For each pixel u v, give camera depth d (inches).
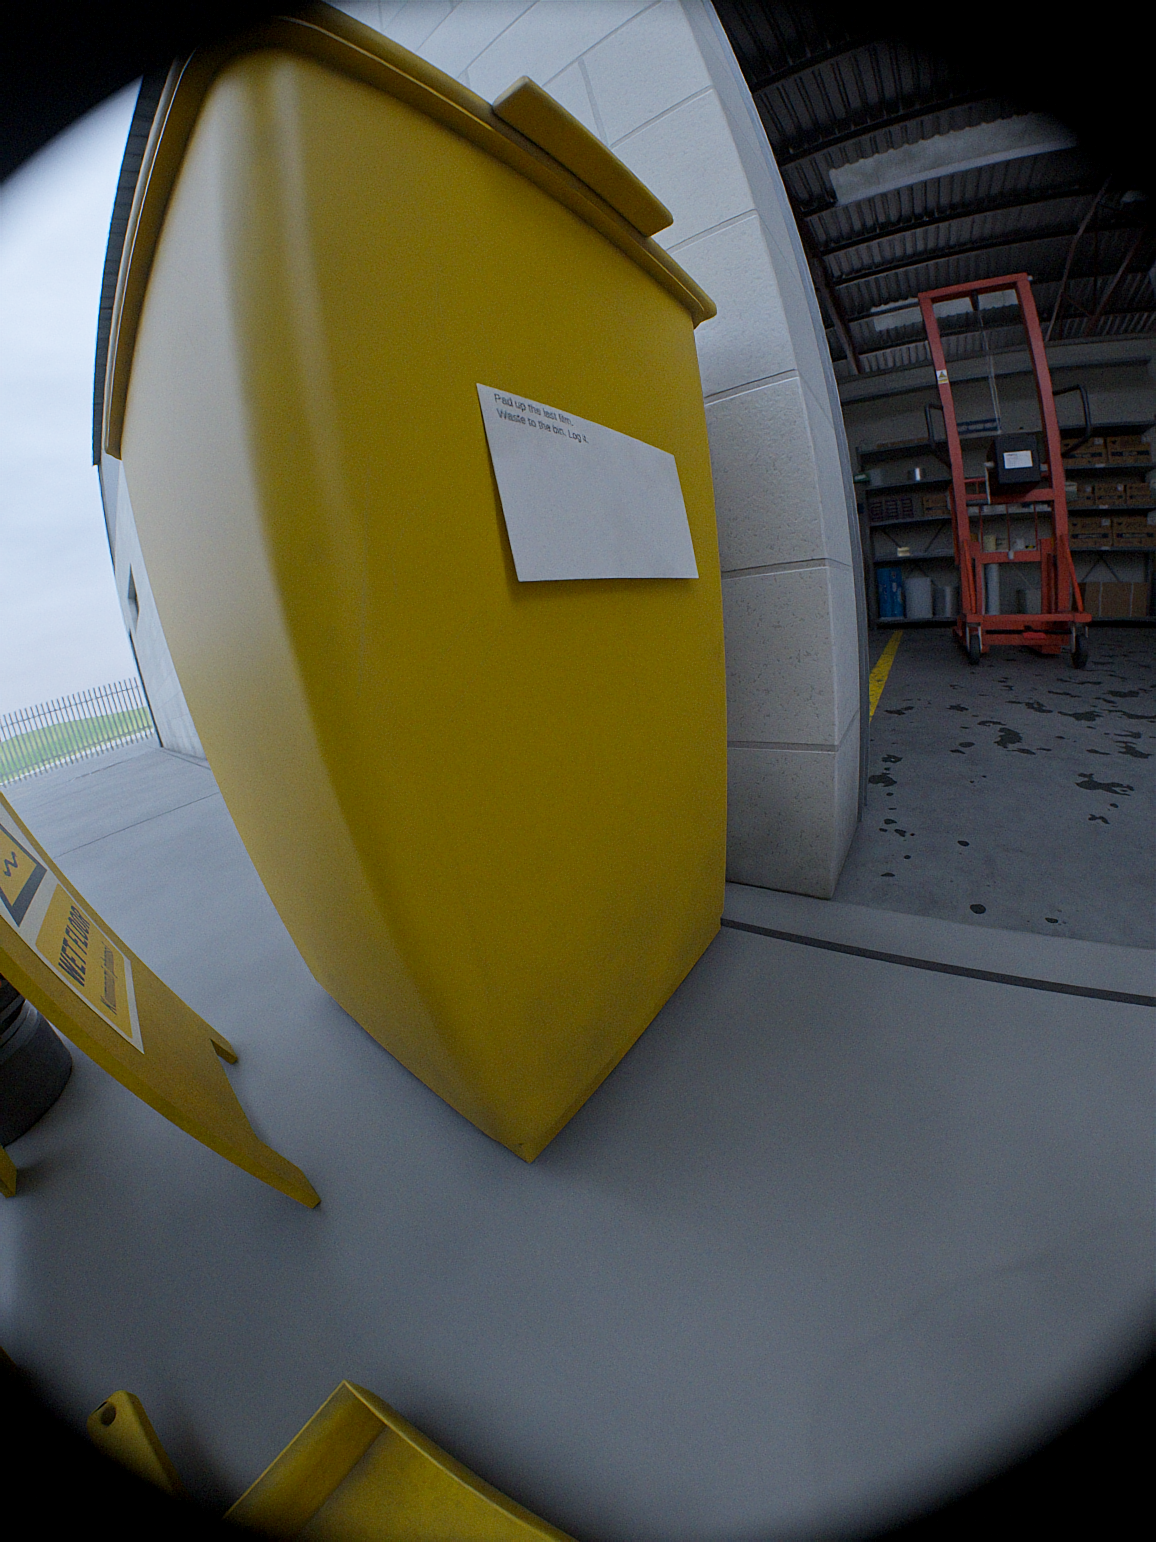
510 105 4.79
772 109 94.79
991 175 107.31
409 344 5.94
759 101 90.69
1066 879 17.34
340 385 5.32
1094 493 99.63
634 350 10.54
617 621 11.28
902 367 129.53
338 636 6.35
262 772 10.32
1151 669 51.20
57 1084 13.64
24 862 9.43
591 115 12.34
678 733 14.46
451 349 6.53
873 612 162.51
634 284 10.17
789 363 14.12
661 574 11.98
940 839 23.85
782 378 14.54
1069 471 102.27
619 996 13.70
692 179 12.17
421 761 7.52
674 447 12.63
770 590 18.38
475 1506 3.71
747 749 21.64
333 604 6.19
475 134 5.25
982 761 32.63
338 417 5.45
